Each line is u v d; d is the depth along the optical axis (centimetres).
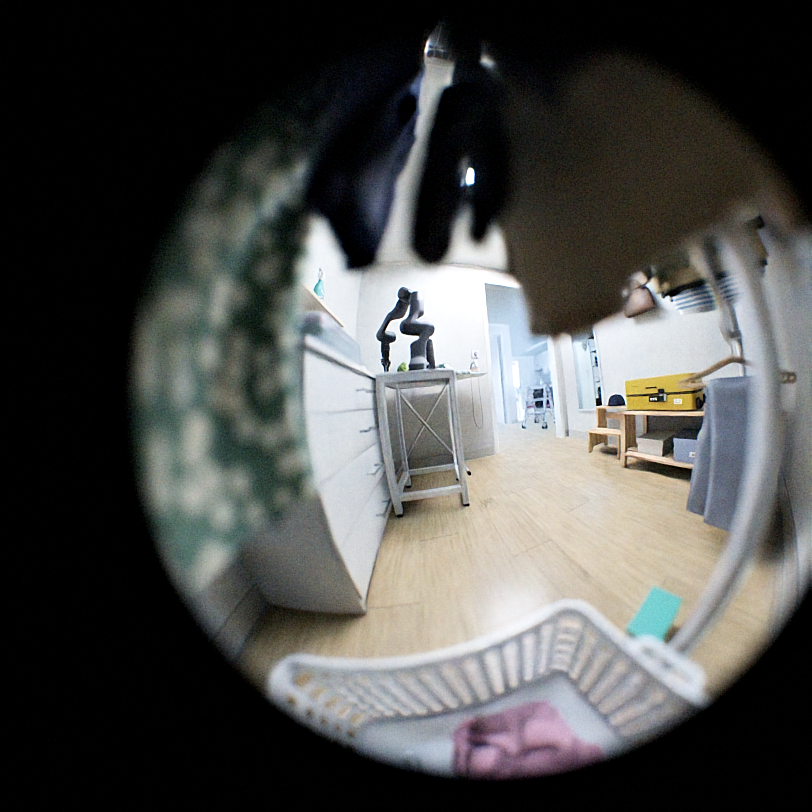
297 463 13.4
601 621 14.7
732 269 6.6
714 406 35.3
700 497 38.9
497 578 48.7
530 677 14.8
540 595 39.6
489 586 45.4
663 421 119.9
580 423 219.3
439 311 186.2
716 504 30.8
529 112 13.2
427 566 54.2
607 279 11.2
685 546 36.1
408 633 26.6
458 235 150.2
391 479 87.8
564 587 40.7
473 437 194.0
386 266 165.2
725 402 31.7
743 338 54.2
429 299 182.5
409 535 72.5
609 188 8.8
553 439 233.3
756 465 6.1
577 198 12.3
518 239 20.3
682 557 32.8
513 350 668.5
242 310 7.8
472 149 8.6
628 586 33.2
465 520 85.7
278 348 11.7
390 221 18.9
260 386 10.3
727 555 6.5
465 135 5.4
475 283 202.2
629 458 128.4
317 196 8.2
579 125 7.9
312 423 33.0
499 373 422.9
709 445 38.4
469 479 138.9
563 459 157.6
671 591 24.2
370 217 12.2
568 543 60.4
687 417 99.7
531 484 119.8
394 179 18.0
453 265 191.4
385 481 87.8
